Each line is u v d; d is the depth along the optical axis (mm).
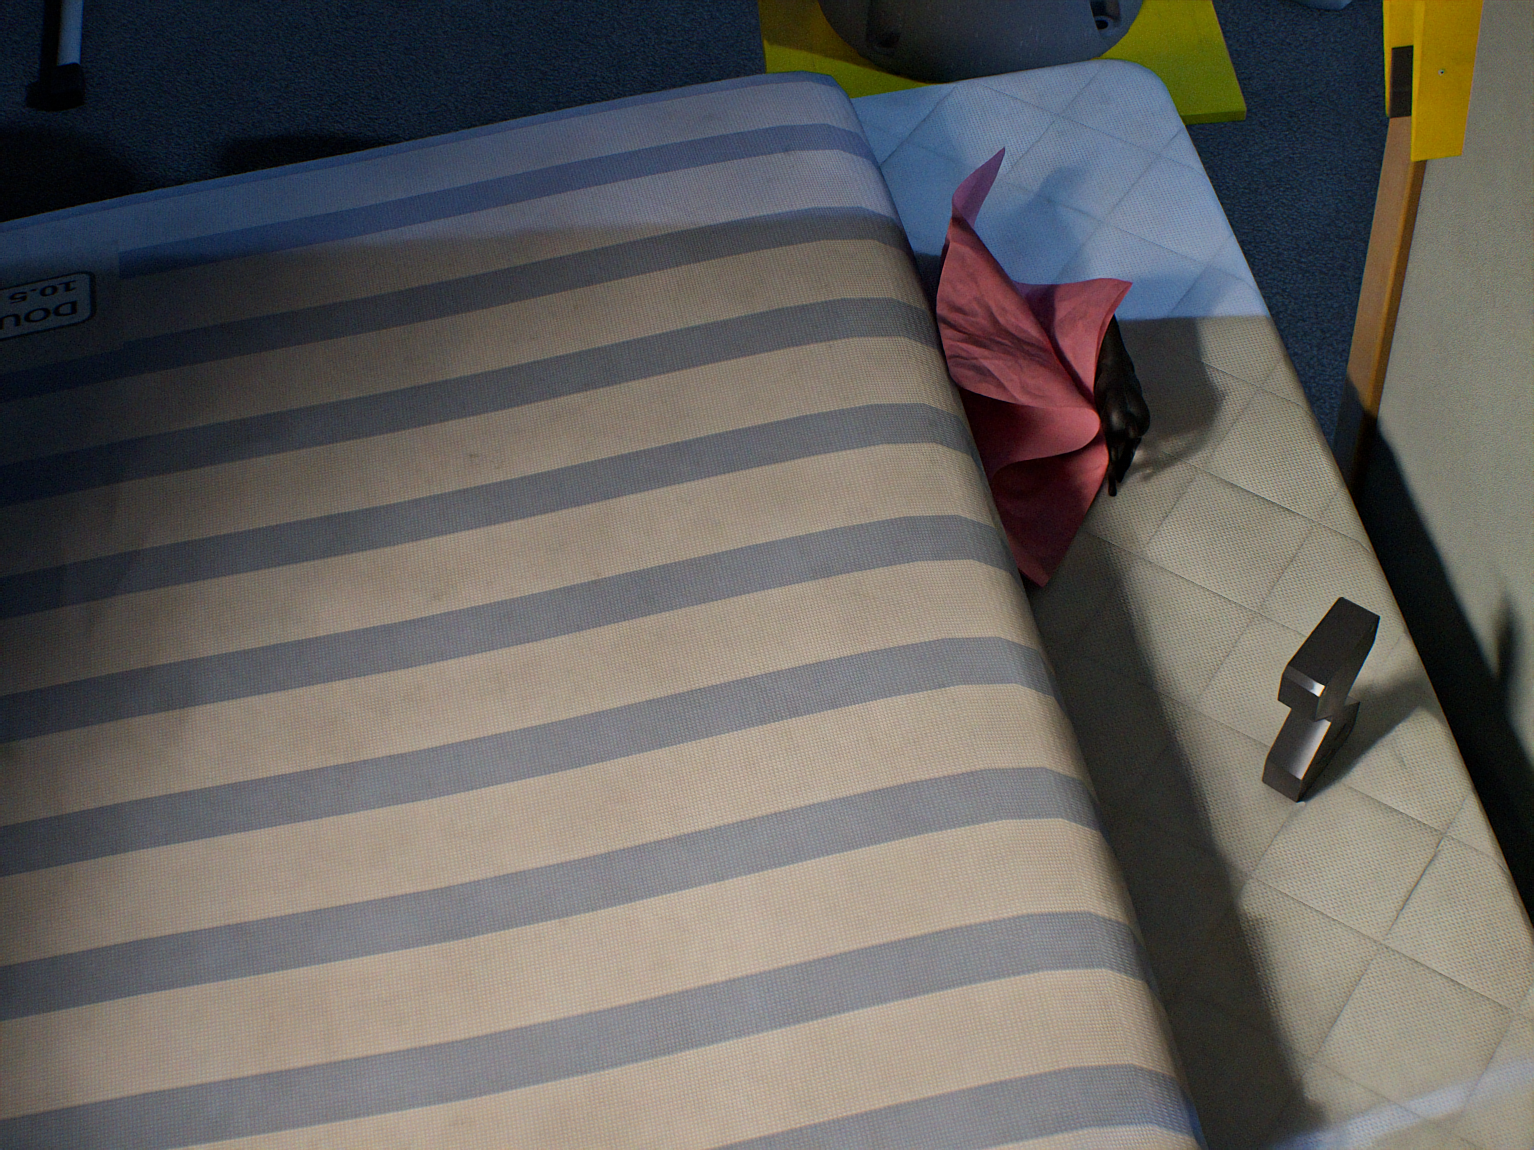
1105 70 1440
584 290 1214
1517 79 1028
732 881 988
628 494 1125
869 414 1149
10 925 991
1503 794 1220
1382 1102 1003
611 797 1018
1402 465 1291
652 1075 933
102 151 2258
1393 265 1222
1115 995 947
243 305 1222
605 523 1114
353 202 1271
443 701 1055
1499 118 1058
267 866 1004
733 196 1253
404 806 1020
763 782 1018
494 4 2362
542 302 1210
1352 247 2076
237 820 1020
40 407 1185
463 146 1303
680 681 1054
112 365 1201
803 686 1049
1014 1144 906
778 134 1287
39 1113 933
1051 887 979
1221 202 2120
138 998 966
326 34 2349
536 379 1176
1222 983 1045
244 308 1221
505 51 2313
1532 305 1063
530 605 1086
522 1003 956
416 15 2359
